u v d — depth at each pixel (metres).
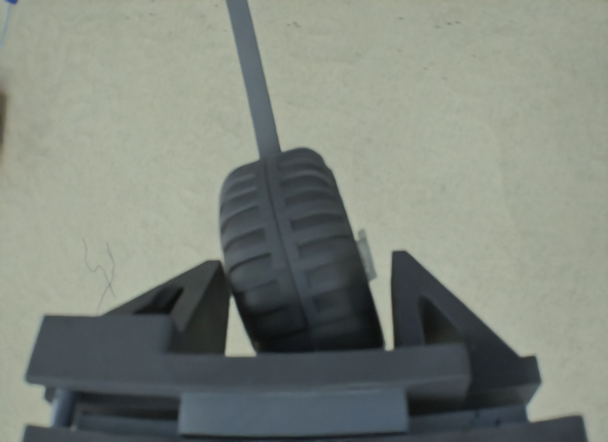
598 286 0.363
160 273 0.547
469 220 0.412
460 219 0.416
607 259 0.361
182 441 0.082
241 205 0.137
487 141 0.409
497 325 0.397
